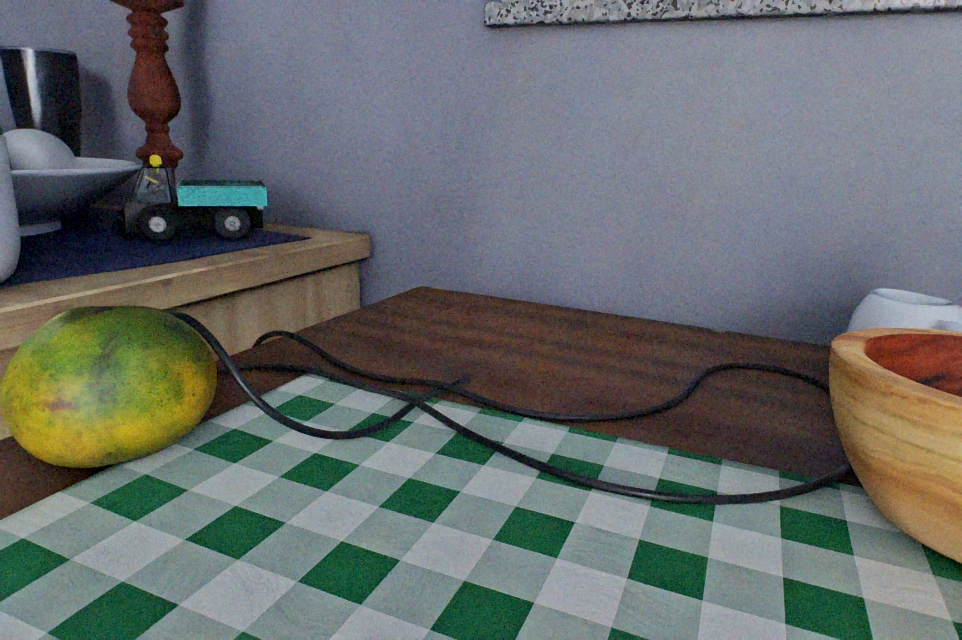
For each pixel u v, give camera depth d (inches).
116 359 9.69
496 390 14.85
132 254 20.49
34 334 10.13
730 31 19.87
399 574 8.46
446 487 10.61
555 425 13.01
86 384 9.48
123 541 8.91
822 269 20.31
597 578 8.54
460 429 12.39
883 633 7.74
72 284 16.54
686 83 20.74
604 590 8.31
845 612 8.08
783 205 20.36
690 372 16.52
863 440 9.32
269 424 12.58
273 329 23.02
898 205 19.05
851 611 8.10
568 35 21.97
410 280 27.02
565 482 10.90
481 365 16.43
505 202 24.38
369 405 13.63
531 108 23.11
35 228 23.34
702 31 20.20
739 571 8.78
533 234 24.20
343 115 26.54
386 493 10.36
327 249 24.17
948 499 8.27
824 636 7.66
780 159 20.10
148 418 9.86
